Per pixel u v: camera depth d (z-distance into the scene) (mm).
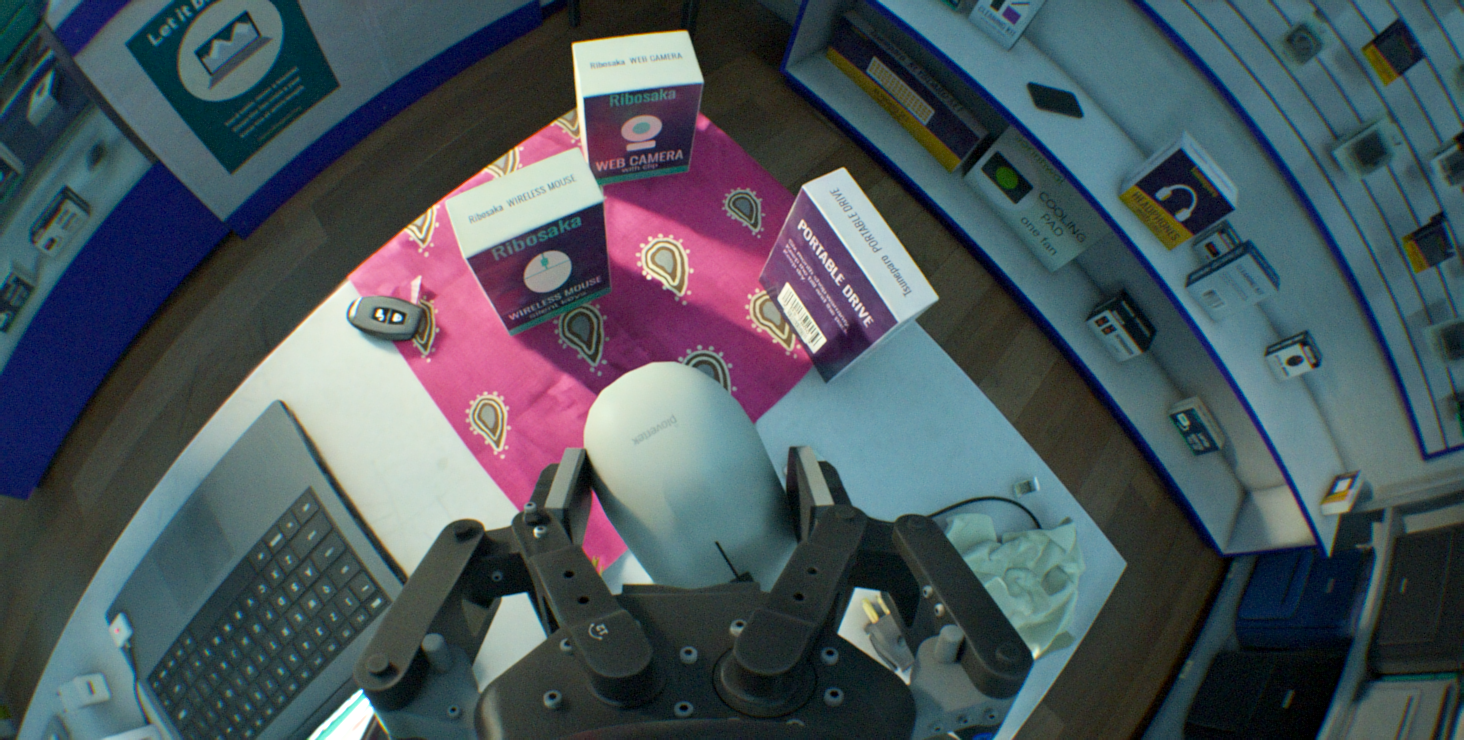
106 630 281
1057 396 1443
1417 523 805
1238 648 1233
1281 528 1146
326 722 282
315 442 387
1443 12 269
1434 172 468
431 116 1358
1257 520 1267
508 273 348
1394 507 823
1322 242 818
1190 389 1397
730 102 1517
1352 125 601
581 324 451
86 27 400
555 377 436
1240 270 861
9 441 621
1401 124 493
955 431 483
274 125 1017
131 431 967
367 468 391
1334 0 480
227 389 1069
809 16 1306
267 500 352
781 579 118
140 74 594
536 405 428
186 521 327
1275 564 1215
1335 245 776
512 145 1371
